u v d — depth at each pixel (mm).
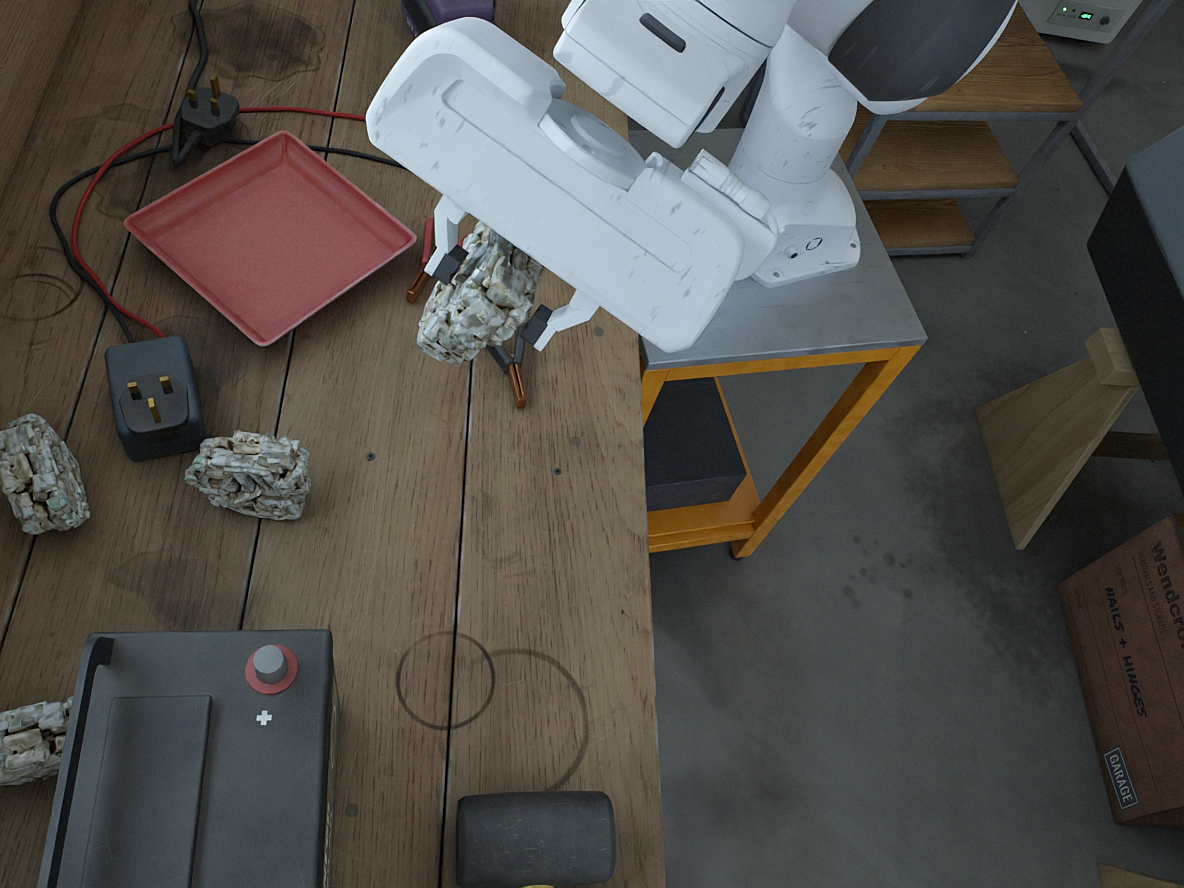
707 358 1125
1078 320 2312
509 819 596
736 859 1529
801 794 1602
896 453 2005
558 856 592
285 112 945
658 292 480
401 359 823
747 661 1706
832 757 1644
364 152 937
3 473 645
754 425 1974
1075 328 2296
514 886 597
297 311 817
